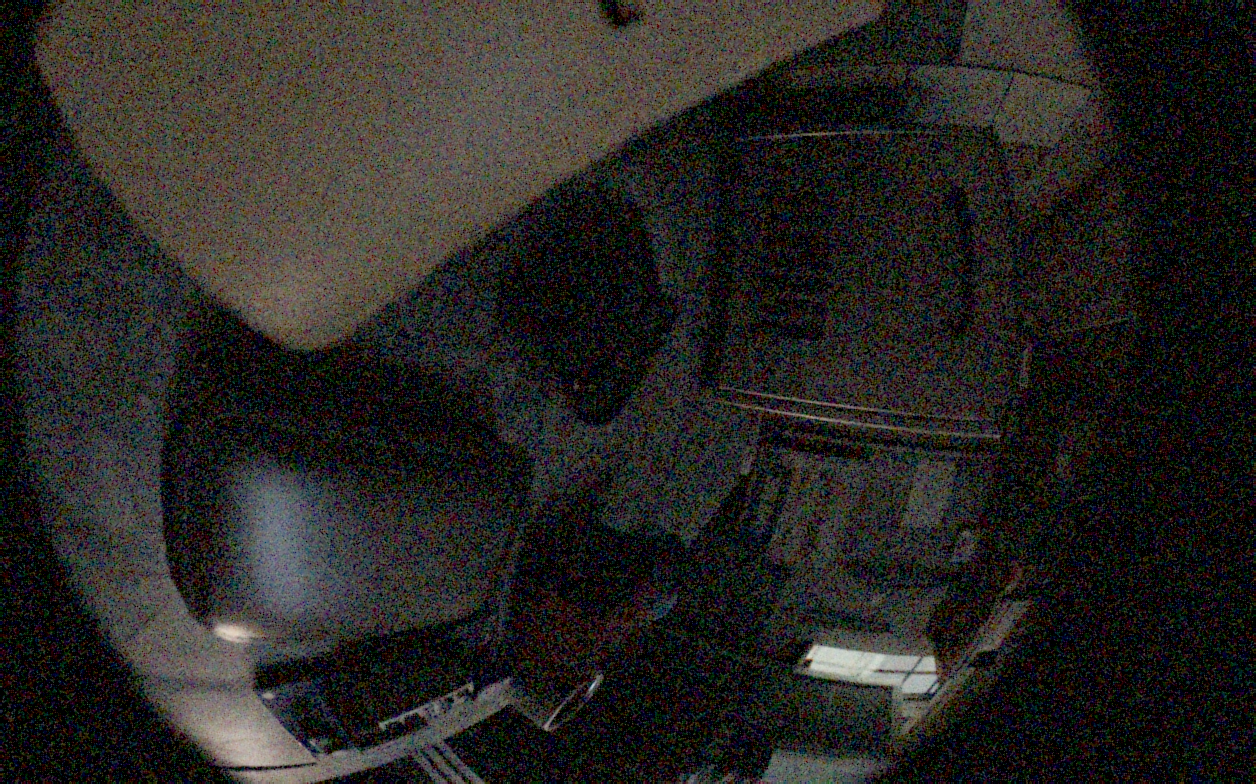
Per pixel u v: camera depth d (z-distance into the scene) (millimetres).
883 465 903
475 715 111
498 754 403
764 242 287
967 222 139
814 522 977
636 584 130
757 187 297
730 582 1169
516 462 100
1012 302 118
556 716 106
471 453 89
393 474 69
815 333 244
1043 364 428
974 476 579
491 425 126
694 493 357
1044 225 216
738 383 281
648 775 288
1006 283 124
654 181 212
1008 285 123
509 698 108
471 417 119
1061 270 167
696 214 276
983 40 101
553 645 113
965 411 138
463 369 116
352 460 62
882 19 165
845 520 892
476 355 120
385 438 70
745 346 284
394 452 71
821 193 254
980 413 127
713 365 316
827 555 886
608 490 197
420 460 75
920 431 164
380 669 71
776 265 276
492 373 125
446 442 83
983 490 521
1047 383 389
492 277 124
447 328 111
